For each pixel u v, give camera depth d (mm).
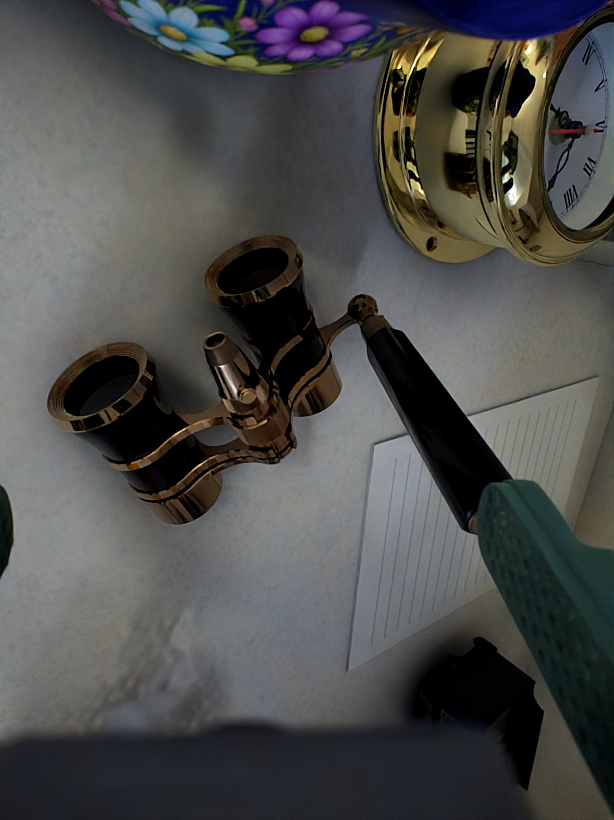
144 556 236
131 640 247
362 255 250
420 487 333
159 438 188
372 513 314
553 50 191
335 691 355
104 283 189
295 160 216
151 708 266
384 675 384
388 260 260
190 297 209
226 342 172
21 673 219
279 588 292
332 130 221
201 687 282
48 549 209
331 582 316
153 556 239
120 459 188
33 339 182
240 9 102
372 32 108
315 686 340
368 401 284
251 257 211
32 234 172
